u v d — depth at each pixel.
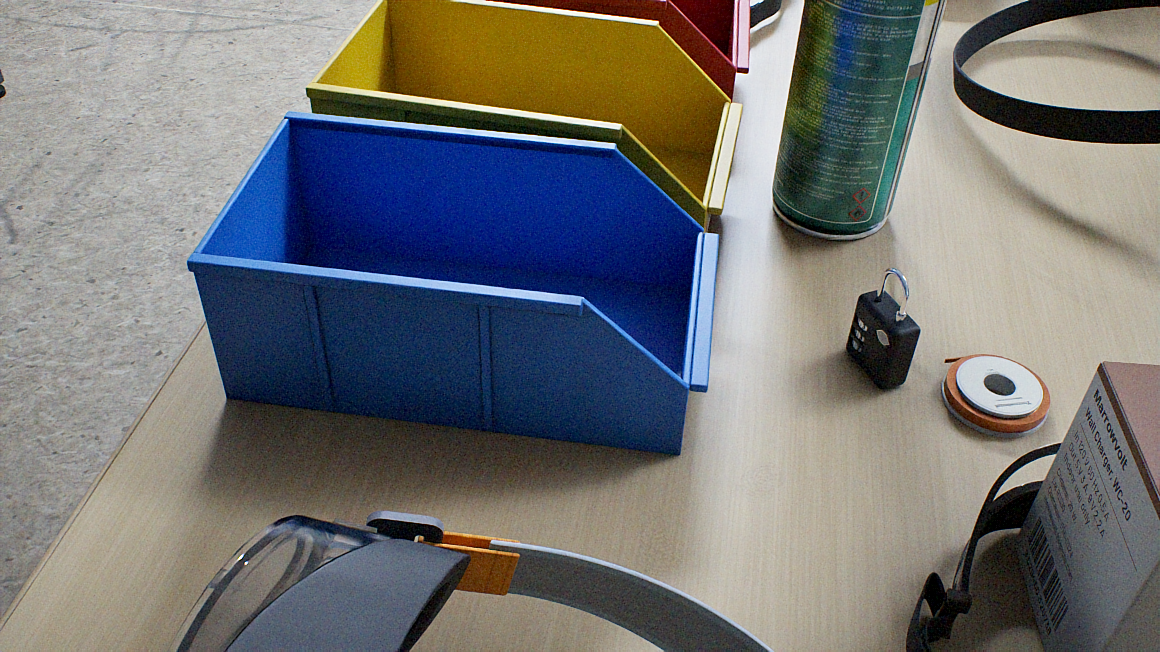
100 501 0.411
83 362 1.556
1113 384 0.335
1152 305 0.513
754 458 0.435
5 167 1.924
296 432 0.439
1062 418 0.456
